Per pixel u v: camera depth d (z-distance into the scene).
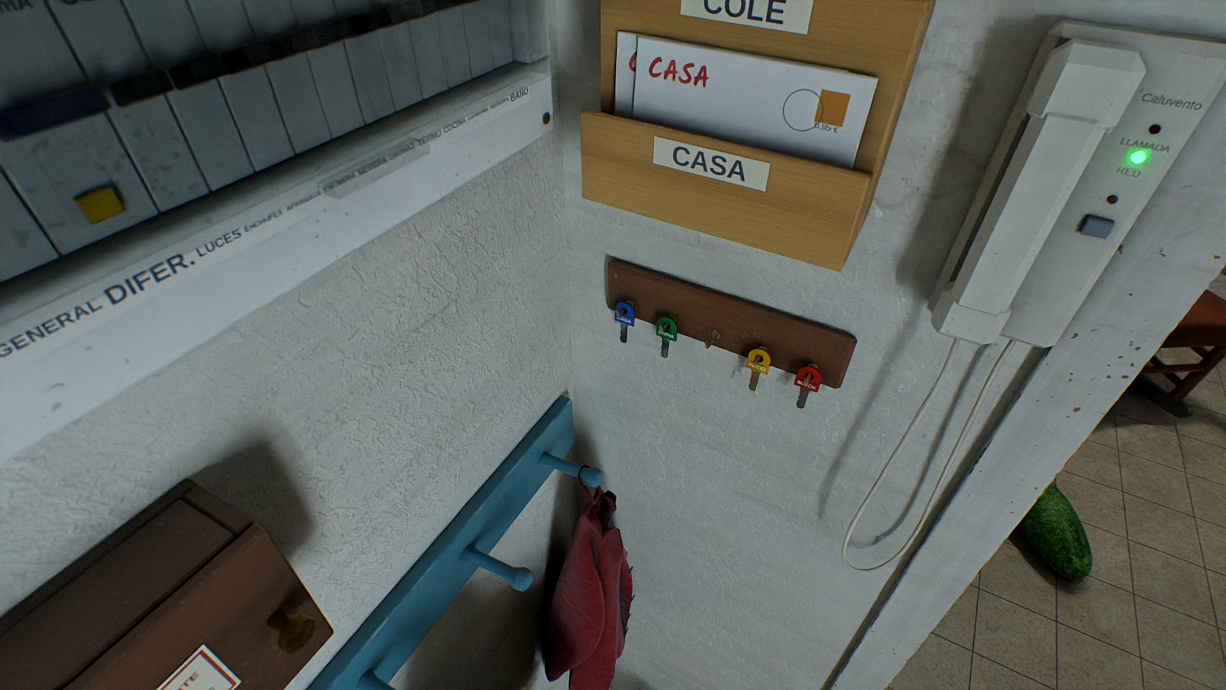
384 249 0.431
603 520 0.776
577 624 0.866
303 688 0.512
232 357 0.354
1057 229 0.407
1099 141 0.349
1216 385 2.424
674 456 0.795
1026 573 1.791
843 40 0.365
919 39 0.367
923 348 0.534
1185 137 0.352
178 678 0.309
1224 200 0.368
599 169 0.467
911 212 0.472
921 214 0.469
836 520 0.717
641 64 0.426
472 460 0.638
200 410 0.347
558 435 0.774
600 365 0.759
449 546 0.618
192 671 0.315
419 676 0.691
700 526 0.860
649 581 1.029
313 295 0.390
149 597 0.298
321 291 0.394
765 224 0.427
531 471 0.736
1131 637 1.657
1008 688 1.551
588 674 0.981
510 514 0.723
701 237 0.578
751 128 0.413
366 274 0.424
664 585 1.012
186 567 0.310
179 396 0.333
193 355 0.332
